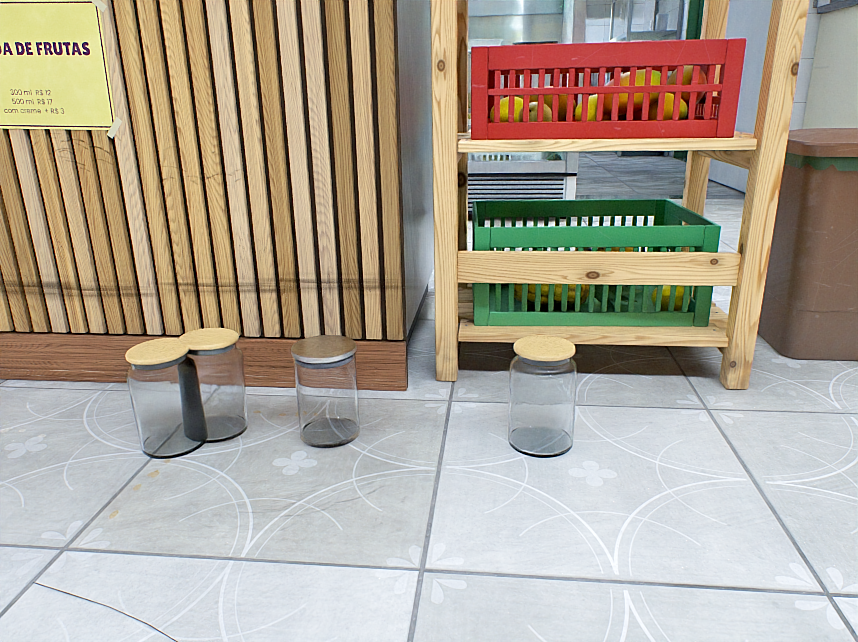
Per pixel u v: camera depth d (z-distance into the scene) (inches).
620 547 32.15
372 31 42.00
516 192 114.39
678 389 49.06
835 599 28.69
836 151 47.48
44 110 45.45
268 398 48.88
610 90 44.98
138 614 28.56
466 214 62.45
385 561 31.57
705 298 49.71
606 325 50.85
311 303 48.12
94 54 43.84
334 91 43.02
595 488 37.00
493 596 29.21
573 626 27.48
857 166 47.76
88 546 33.04
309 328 48.80
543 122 46.41
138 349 40.23
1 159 47.04
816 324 52.85
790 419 44.36
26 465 40.47
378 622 27.84
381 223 46.07
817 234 50.31
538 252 47.70
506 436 42.84
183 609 28.79
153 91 44.29
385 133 43.55
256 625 27.82
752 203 44.38
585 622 27.67
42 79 44.74
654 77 47.60
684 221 55.04
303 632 27.40
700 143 43.81
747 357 47.86
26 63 44.51
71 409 47.73
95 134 45.70
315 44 42.18
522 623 27.68
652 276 47.29
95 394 50.11
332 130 44.32
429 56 61.02
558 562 31.20
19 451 42.11
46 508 36.14
